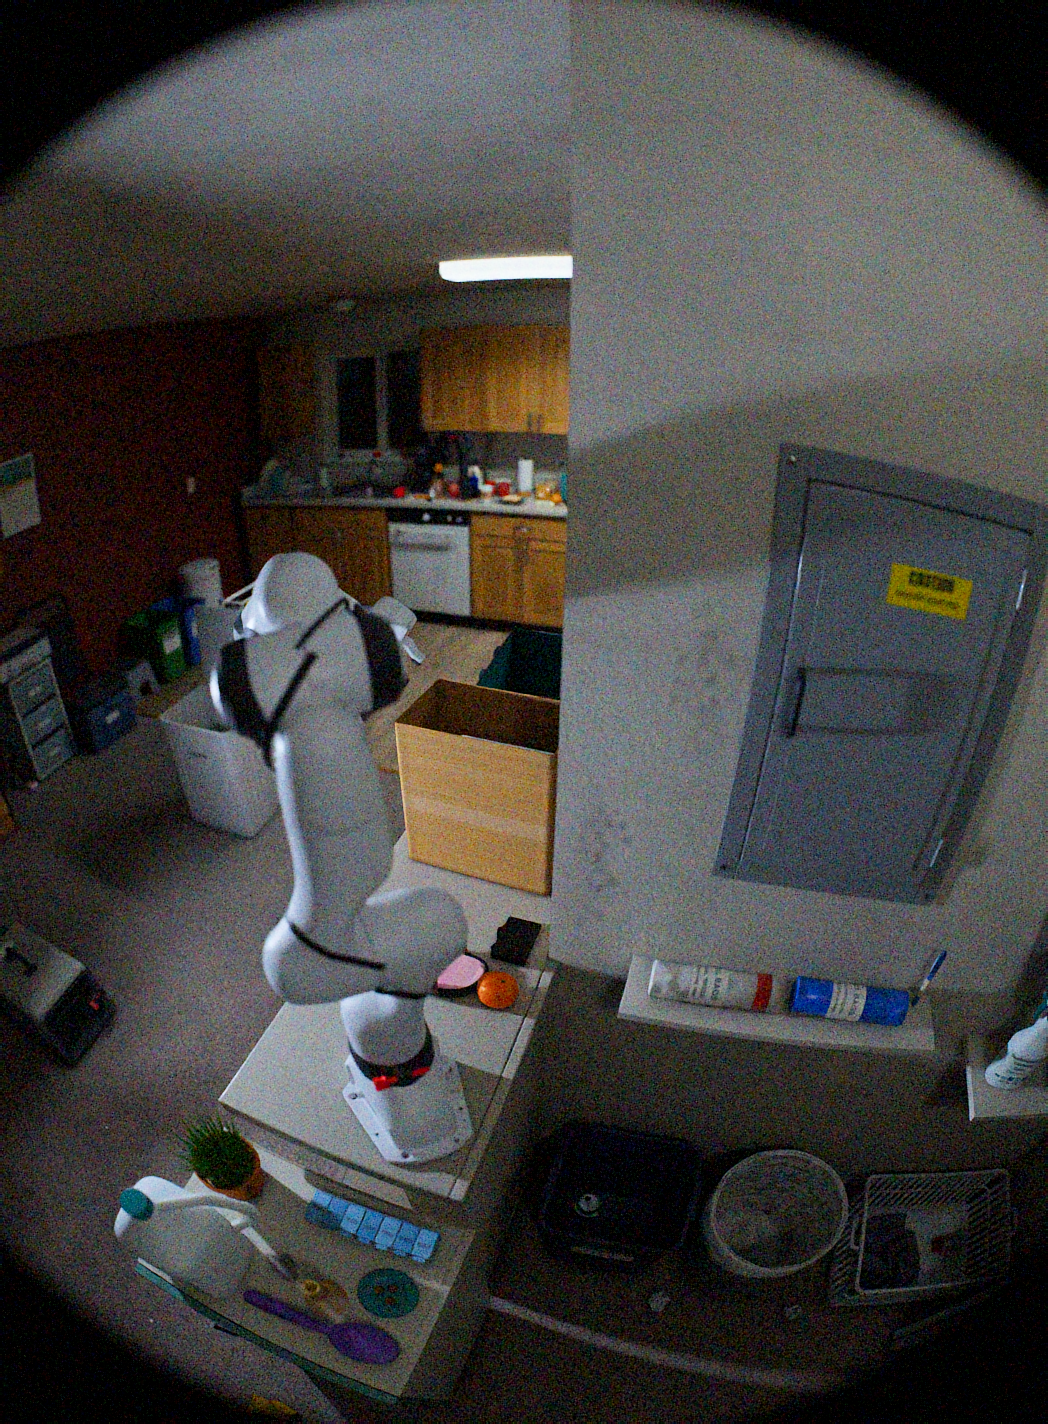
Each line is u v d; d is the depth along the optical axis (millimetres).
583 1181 1508
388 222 1855
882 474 648
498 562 4512
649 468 739
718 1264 1034
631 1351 1062
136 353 3497
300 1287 673
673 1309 1167
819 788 851
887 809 831
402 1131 810
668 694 869
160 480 4104
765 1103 1239
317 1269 707
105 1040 1815
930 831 825
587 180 581
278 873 2653
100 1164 1391
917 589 688
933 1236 1184
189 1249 571
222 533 4913
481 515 4383
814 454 666
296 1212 794
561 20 506
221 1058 1847
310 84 664
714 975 987
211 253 1875
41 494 3111
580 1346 1087
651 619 828
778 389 647
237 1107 865
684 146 526
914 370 579
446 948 770
